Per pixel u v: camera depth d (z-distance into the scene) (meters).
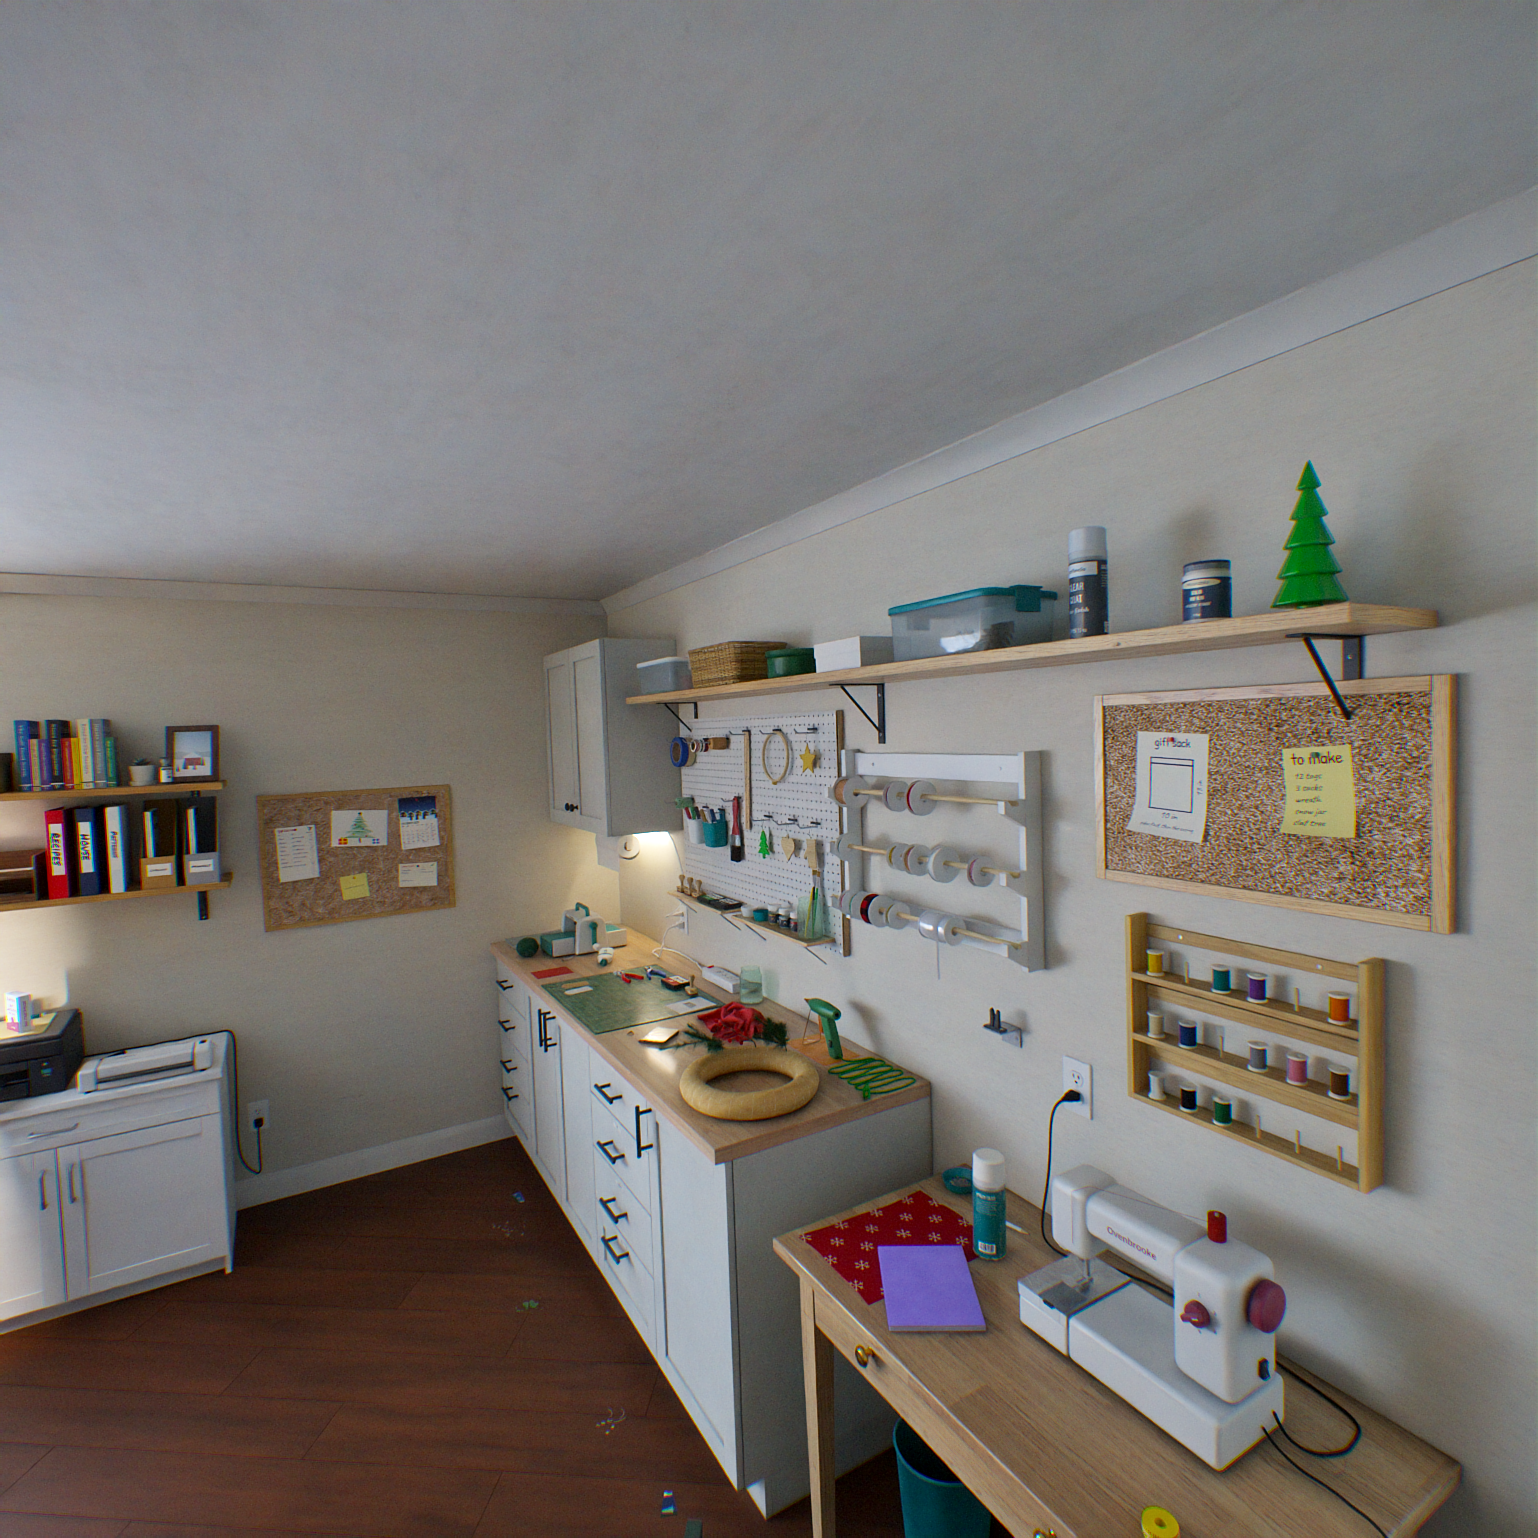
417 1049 3.647
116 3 0.703
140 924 3.149
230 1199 3.053
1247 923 1.431
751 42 0.766
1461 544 1.148
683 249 1.092
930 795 1.971
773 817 2.729
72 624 3.029
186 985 3.225
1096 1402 1.330
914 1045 2.214
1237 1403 1.222
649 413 1.651
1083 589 1.477
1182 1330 1.265
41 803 2.998
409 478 2.009
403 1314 2.680
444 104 0.828
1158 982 1.525
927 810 2.006
